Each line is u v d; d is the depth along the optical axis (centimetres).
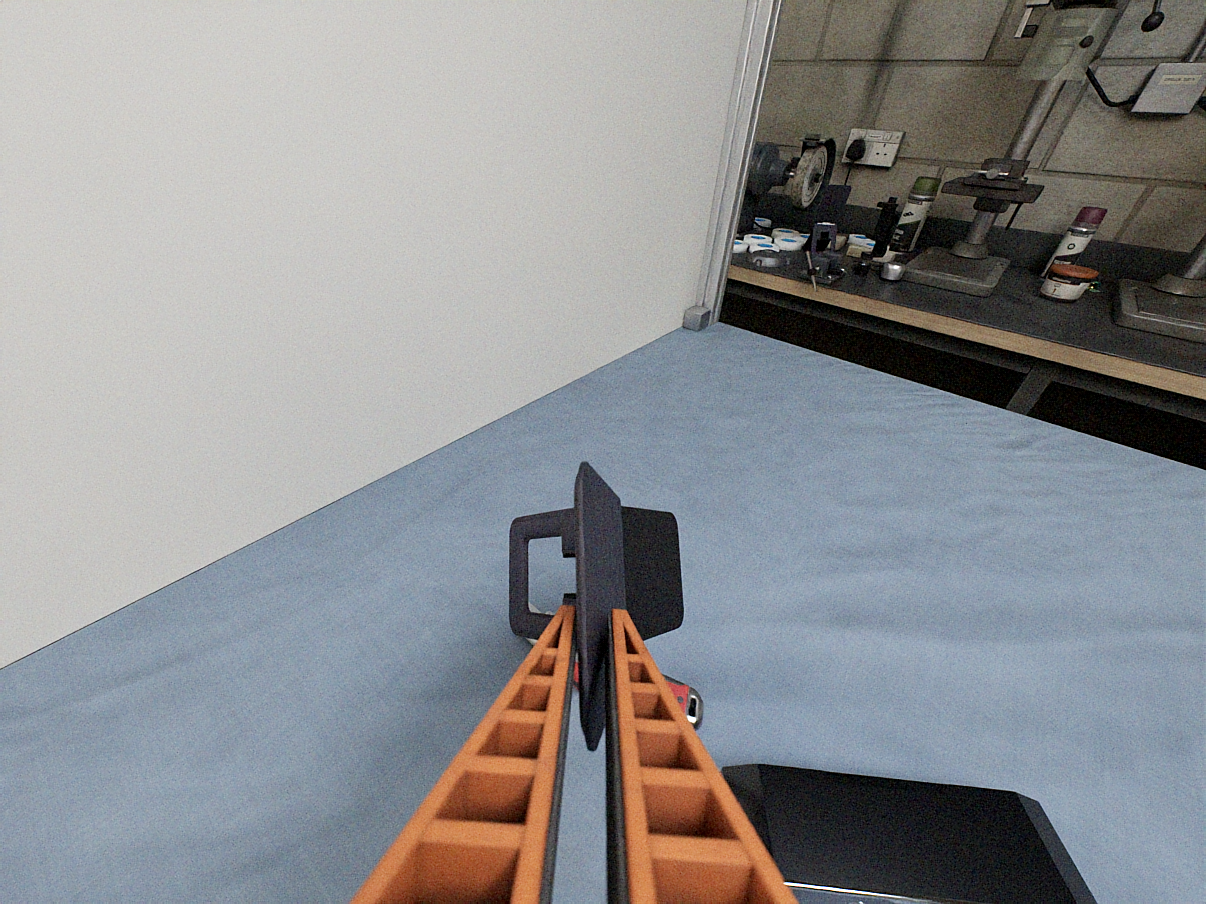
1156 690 37.9
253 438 41.7
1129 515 54.7
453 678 36.0
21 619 34.9
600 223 64.3
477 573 43.9
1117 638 41.6
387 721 33.3
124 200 30.2
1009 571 47.1
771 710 35.1
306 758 31.3
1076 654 40.1
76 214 28.9
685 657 38.2
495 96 45.8
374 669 36.2
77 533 35.2
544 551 46.3
